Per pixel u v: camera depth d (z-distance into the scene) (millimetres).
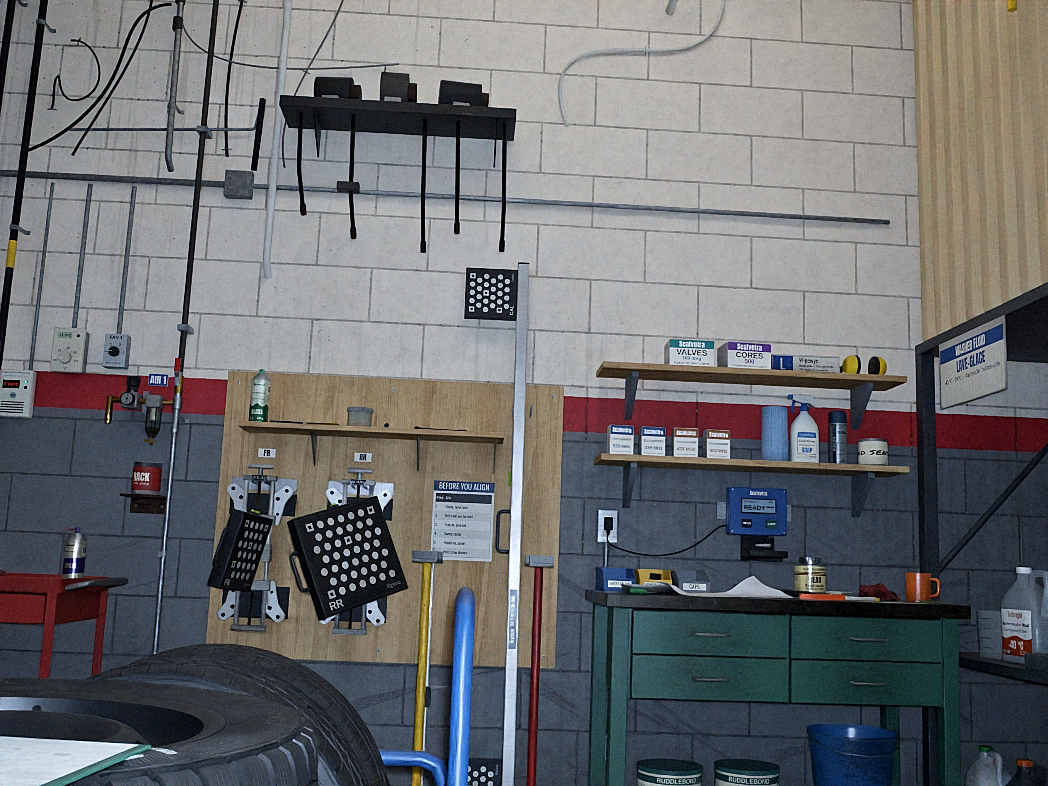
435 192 3810
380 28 3900
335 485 3598
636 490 3680
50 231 3704
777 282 3832
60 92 3788
